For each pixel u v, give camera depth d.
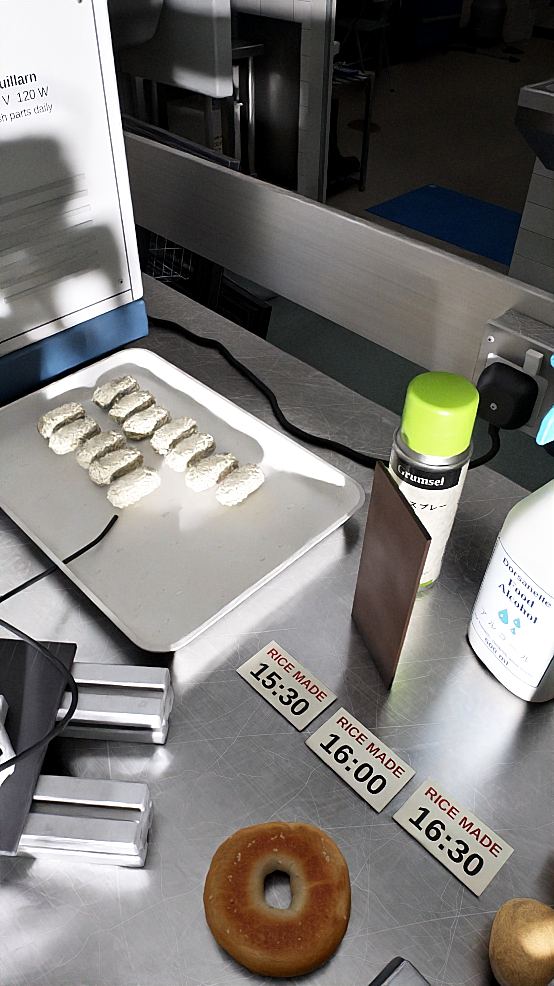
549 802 0.457
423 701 0.513
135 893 0.416
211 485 0.669
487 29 6.259
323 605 0.577
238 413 0.723
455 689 0.520
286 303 2.664
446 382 0.481
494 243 3.081
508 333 0.556
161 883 0.420
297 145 3.070
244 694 0.517
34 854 0.423
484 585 0.504
